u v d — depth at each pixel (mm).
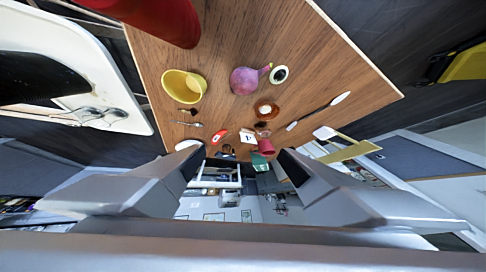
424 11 522
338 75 239
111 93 267
